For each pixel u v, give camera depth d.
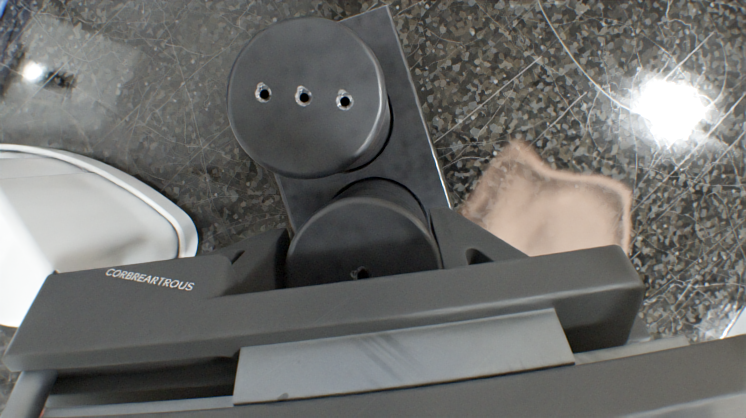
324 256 0.099
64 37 0.191
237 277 0.082
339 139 0.096
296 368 0.059
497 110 0.184
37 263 0.114
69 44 0.191
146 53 0.190
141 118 0.193
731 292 0.185
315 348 0.061
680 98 0.178
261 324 0.062
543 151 0.184
